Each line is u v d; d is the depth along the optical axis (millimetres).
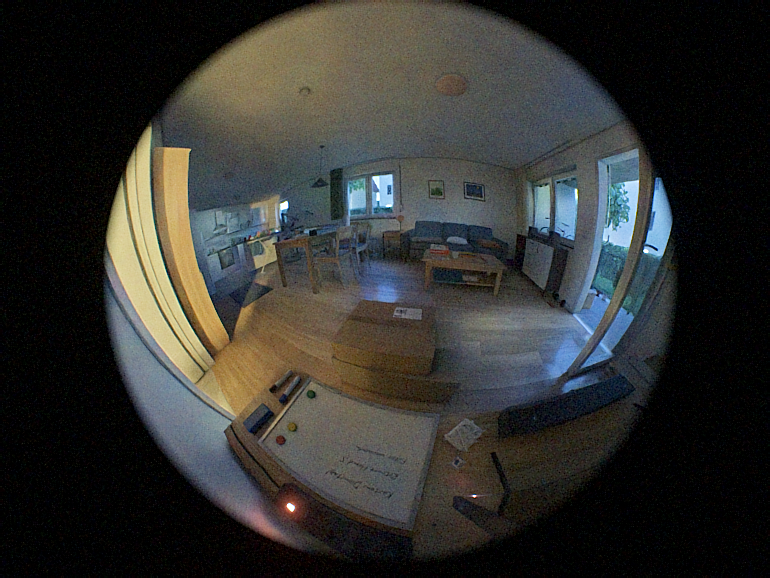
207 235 2111
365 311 899
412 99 830
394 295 1927
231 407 342
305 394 335
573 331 762
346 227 1932
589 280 793
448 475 114
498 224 2915
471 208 3007
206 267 1542
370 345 647
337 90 595
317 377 825
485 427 213
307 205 4136
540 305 1377
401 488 96
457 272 2219
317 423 249
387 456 180
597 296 1092
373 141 2012
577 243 923
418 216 3458
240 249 2633
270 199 4493
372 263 3165
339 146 2025
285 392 312
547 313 1191
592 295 854
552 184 1253
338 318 1496
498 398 569
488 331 1185
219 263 2640
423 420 279
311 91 509
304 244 1739
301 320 1425
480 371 815
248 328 1147
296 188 4006
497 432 184
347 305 1727
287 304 1702
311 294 1970
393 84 595
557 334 842
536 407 169
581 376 339
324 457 155
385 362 625
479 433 186
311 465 124
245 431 132
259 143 987
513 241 2913
